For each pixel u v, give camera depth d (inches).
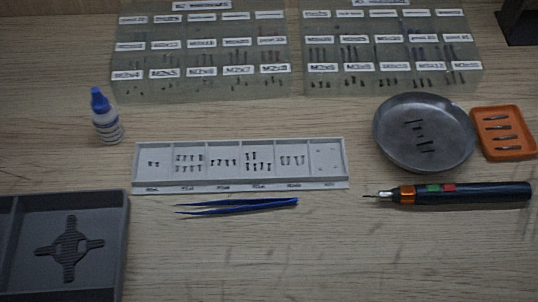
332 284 19.80
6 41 26.92
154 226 21.07
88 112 24.35
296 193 22.04
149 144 22.92
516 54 26.89
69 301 19.17
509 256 20.55
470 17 28.45
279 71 23.80
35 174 22.39
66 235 20.58
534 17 28.23
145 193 21.80
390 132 23.50
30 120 24.04
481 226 21.27
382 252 20.57
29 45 26.78
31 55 26.38
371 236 20.95
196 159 22.80
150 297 19.42
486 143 23.11
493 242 20.88
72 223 20.88
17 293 18.51
